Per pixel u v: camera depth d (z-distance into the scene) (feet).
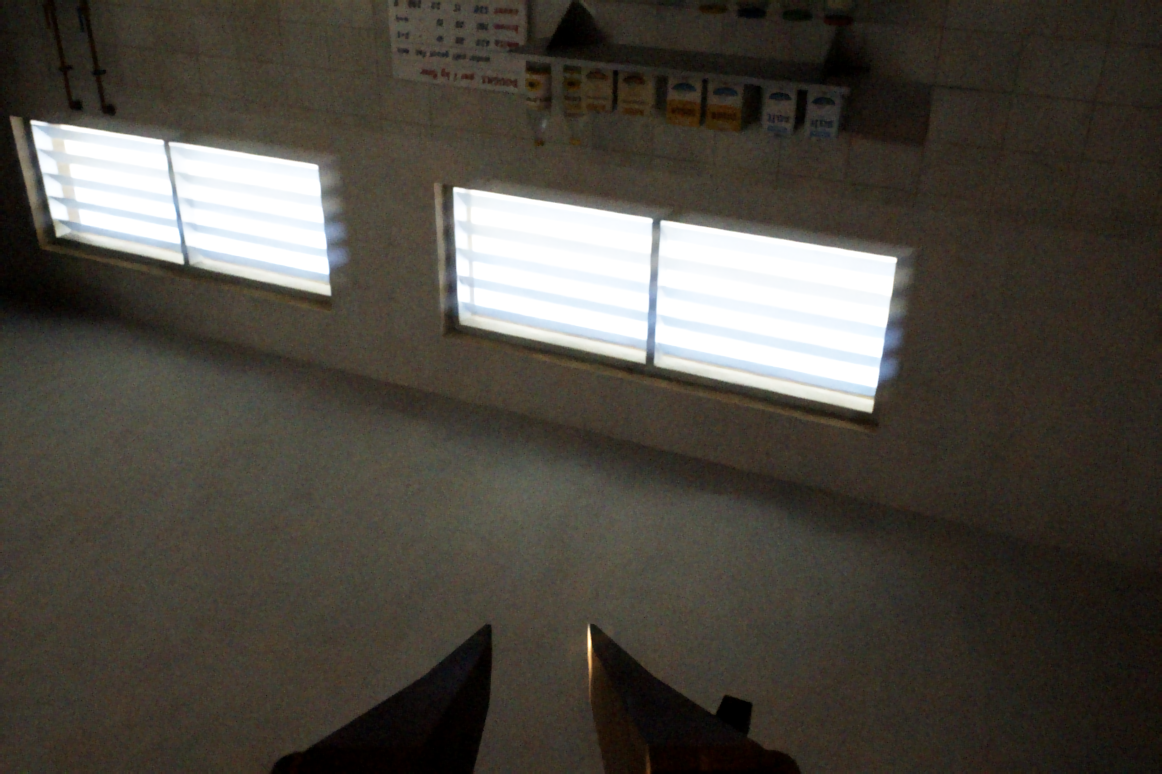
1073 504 10.628
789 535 11.046
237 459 12.277
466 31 11.225
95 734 8.658
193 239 14.892
